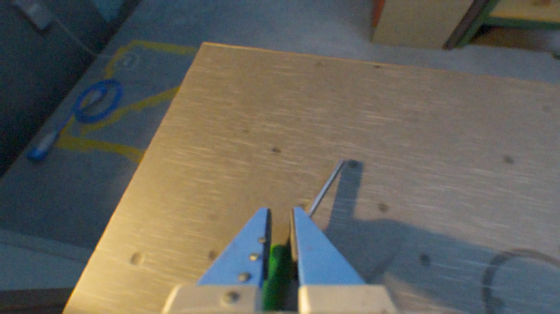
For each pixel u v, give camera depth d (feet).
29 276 1.375
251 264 0.251
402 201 0.427
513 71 4.414
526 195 0.426
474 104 0.522
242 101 0.543
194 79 0.578
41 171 3.708
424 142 0.481
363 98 0.538
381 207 0.423
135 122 4.098
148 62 4.778
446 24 4.286
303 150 0.480
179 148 0.490
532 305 0.350
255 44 4.944
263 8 5.512
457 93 0.537
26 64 3.741
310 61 0.596
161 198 0.441
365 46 4.830
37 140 3.978
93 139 3.958
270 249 0.322
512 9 4.112
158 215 0.427
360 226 0.409
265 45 4.922
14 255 1.430
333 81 0.564
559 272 0.369
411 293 0.361
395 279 0.371
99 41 4.877
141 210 0.432
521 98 0.526
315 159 0.470
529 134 0.484
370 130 0.498
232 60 0.605
